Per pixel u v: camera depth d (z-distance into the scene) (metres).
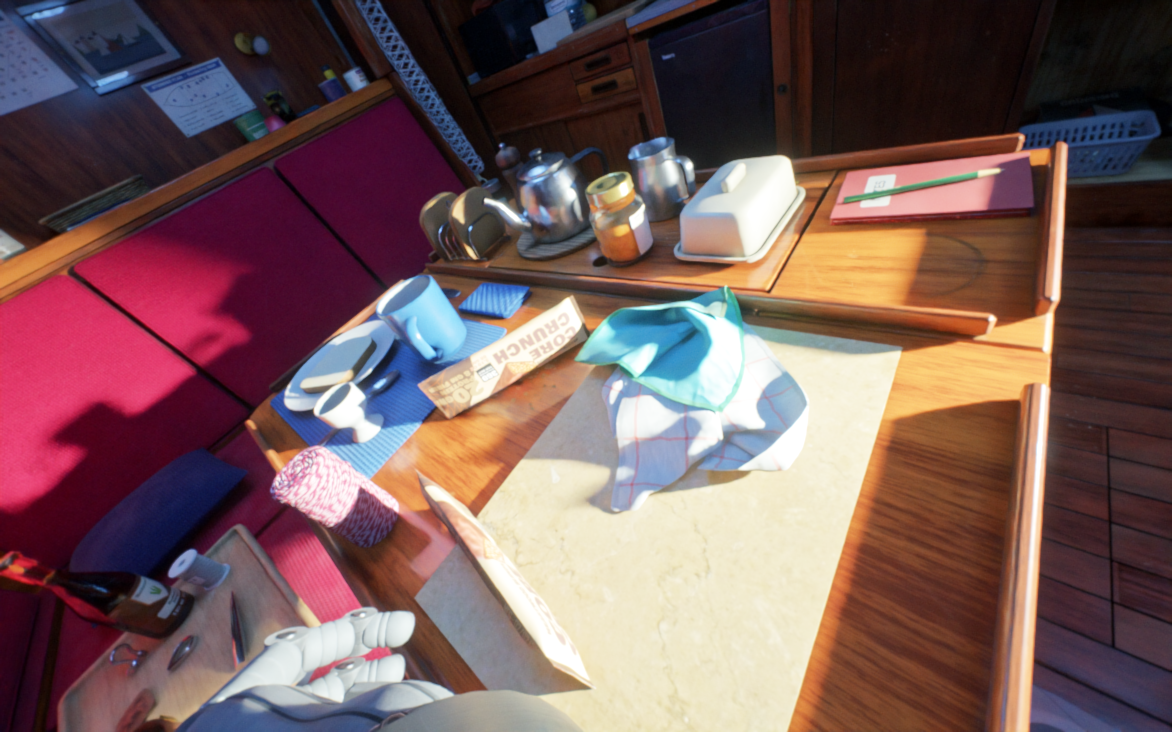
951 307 0.317
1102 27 1.262
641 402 0.335
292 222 1.368
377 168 1.525
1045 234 0.313
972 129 1.166
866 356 0.312
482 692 0.061
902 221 0.406
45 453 1.038
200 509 0.923
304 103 1.675
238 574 0.720
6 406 1.001
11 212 1.209
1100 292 1.021
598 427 0.360
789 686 0.199
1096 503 0.746
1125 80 1.305
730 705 0.202
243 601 0.670
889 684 0.189
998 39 1.026
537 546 0.301
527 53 2.018
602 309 0.494
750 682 0.205
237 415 1.284
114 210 1.144
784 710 0.193
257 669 0.122
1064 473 0.794
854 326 0.341
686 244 0.487
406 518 0.373
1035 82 1.415
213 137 1.496
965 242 0.359
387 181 1.545
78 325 1.077
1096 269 1.069
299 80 1.649
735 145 1.596
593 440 0.352
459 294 0.682
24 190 1.218
